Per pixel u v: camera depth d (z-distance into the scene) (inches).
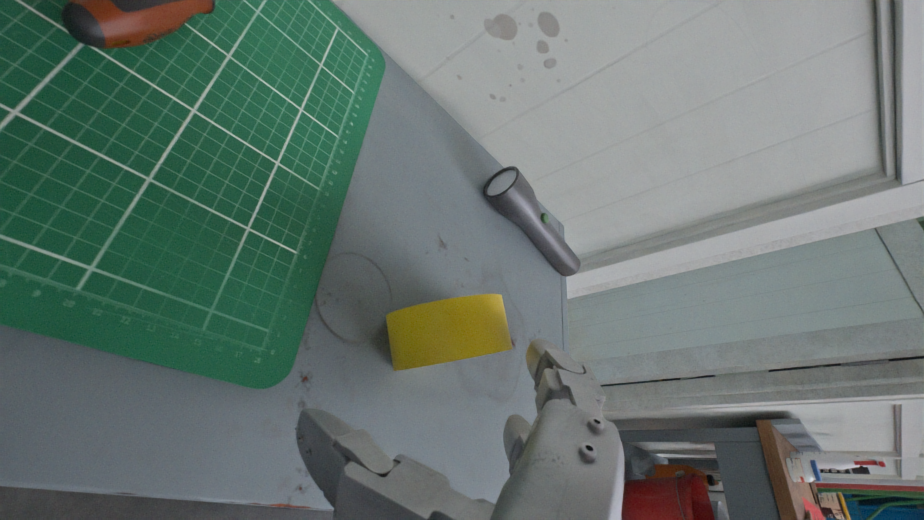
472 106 17.89
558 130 18.54
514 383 15.21
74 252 6.77
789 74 15.26
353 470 5.91
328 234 10.67
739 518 54.01
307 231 10.22
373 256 11.80
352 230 11.49
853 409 51.08
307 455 6.91
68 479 6.10
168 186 8.12
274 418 8.53
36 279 6.34
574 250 26.77
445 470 11.57
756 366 50.74
